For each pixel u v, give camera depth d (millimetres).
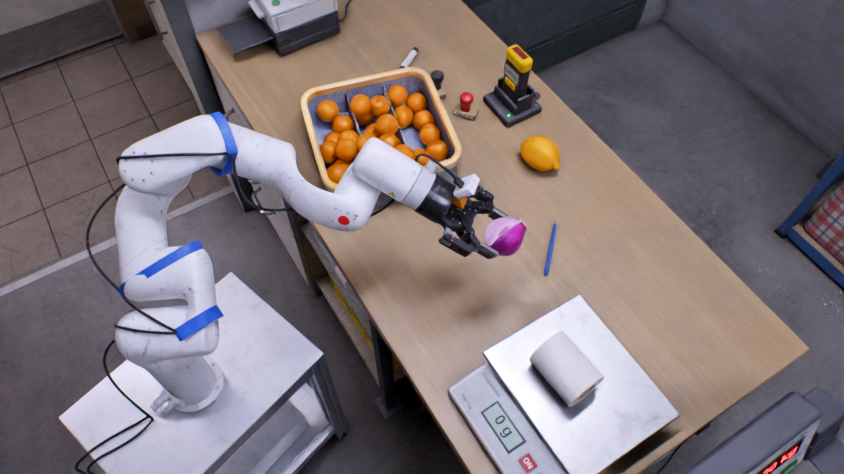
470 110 1559
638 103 2698
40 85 2734
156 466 1293
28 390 2015
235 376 1396
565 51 2770
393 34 1732
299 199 1086
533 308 1293
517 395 1131
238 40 1636
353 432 1951
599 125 2630
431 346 1248
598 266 1347
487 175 1475
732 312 1291
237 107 1656
